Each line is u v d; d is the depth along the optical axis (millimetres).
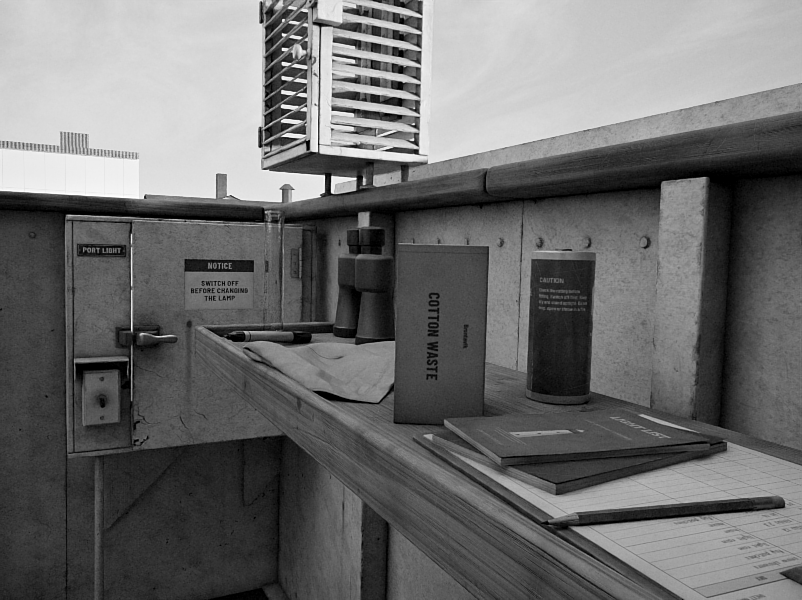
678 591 278
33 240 1629
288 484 1885
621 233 758
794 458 485
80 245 1343
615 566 302
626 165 659
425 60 1236
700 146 583
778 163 530
